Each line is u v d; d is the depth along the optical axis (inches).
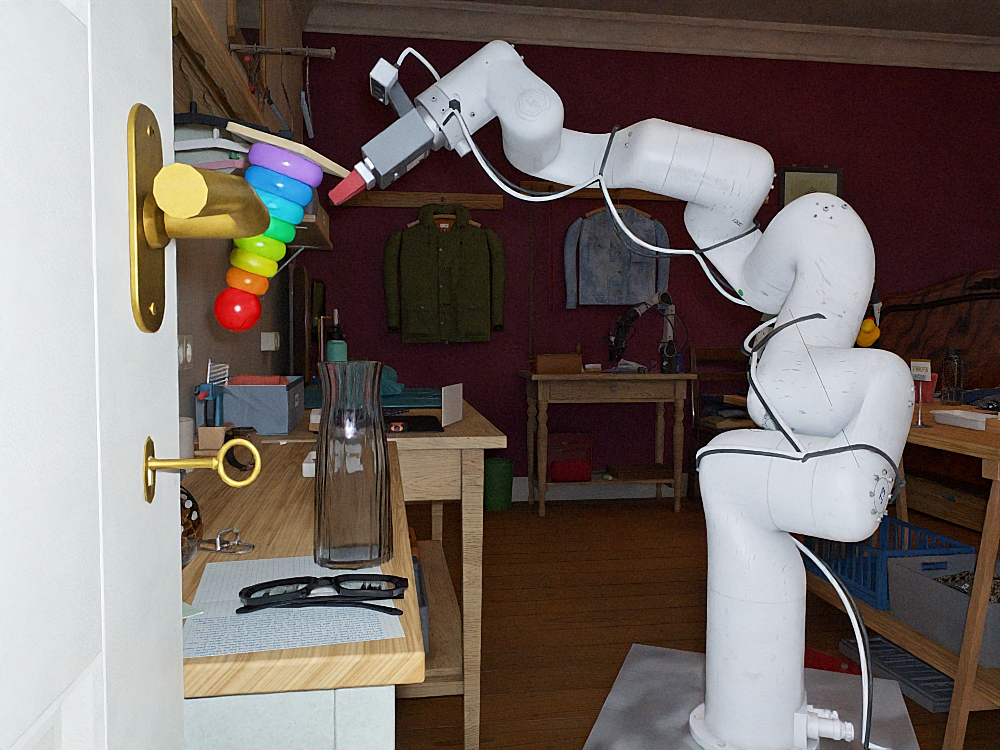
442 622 83.55
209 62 46.92
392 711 23.35
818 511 27.44
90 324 12.57
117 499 13.68
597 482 165.15
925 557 86.46
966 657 68.16
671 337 165.68
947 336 182.88
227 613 25.59
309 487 45.91
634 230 175.96
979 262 192.61
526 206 175.30
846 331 32.50
